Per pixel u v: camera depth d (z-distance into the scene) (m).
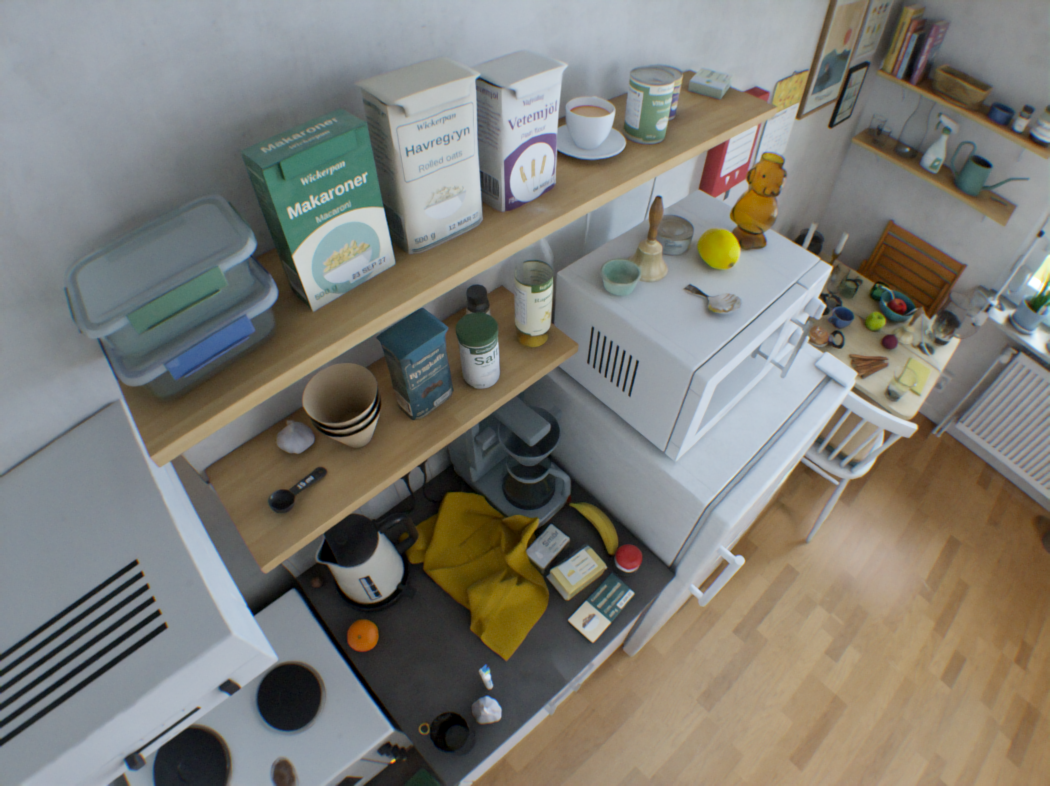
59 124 0.464
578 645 1.193
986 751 1.683
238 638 0.527
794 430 1.167
